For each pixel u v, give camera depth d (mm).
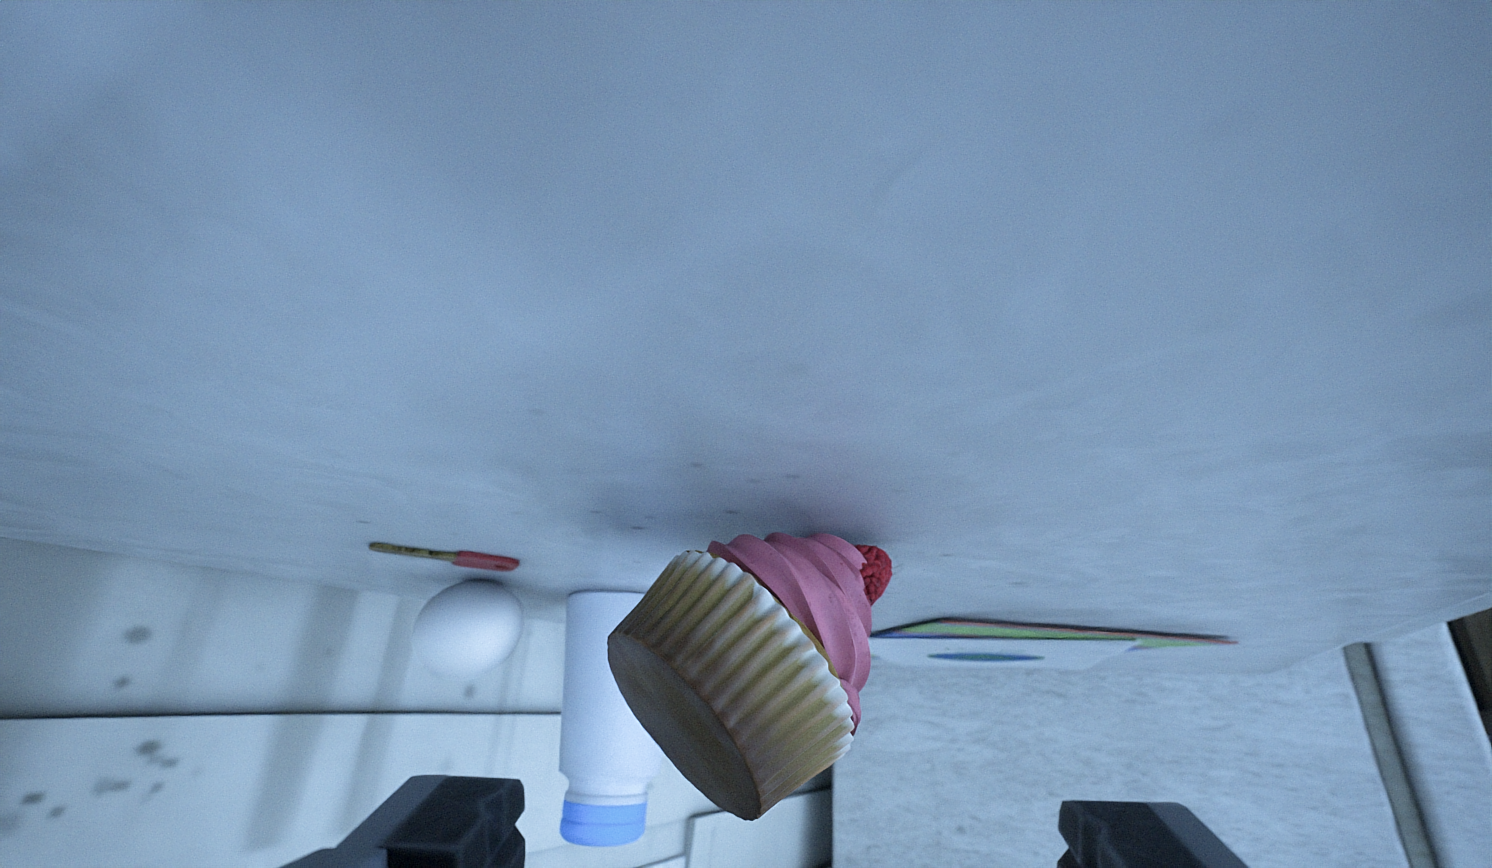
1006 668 713
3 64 57
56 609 305
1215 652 454
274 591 376
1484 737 609
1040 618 334
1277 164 58
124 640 323
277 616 377
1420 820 617
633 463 139
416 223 70
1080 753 747
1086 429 113
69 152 64
